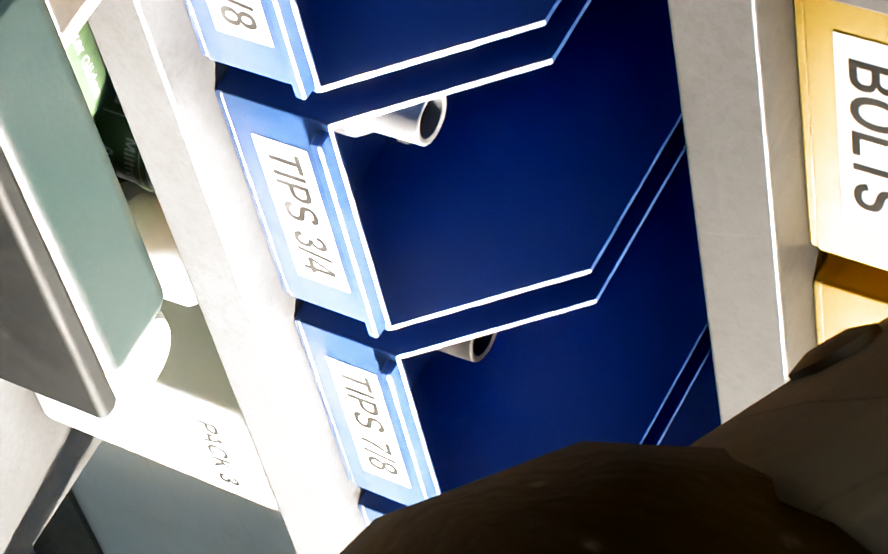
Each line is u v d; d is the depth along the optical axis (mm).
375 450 1244
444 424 1294
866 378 53
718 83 824
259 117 1050
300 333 1188
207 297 1155
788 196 872
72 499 2543
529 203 1154
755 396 965
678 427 1447
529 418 1284
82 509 2563
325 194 1071
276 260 1143
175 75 1025
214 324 1173
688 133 855
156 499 2430
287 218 1105
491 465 1274
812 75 834
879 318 923
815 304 938
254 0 981
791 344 932
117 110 1453
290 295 1172
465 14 1010
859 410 51
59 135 488
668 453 53
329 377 1208
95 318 522
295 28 979
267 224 1120
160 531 2492
